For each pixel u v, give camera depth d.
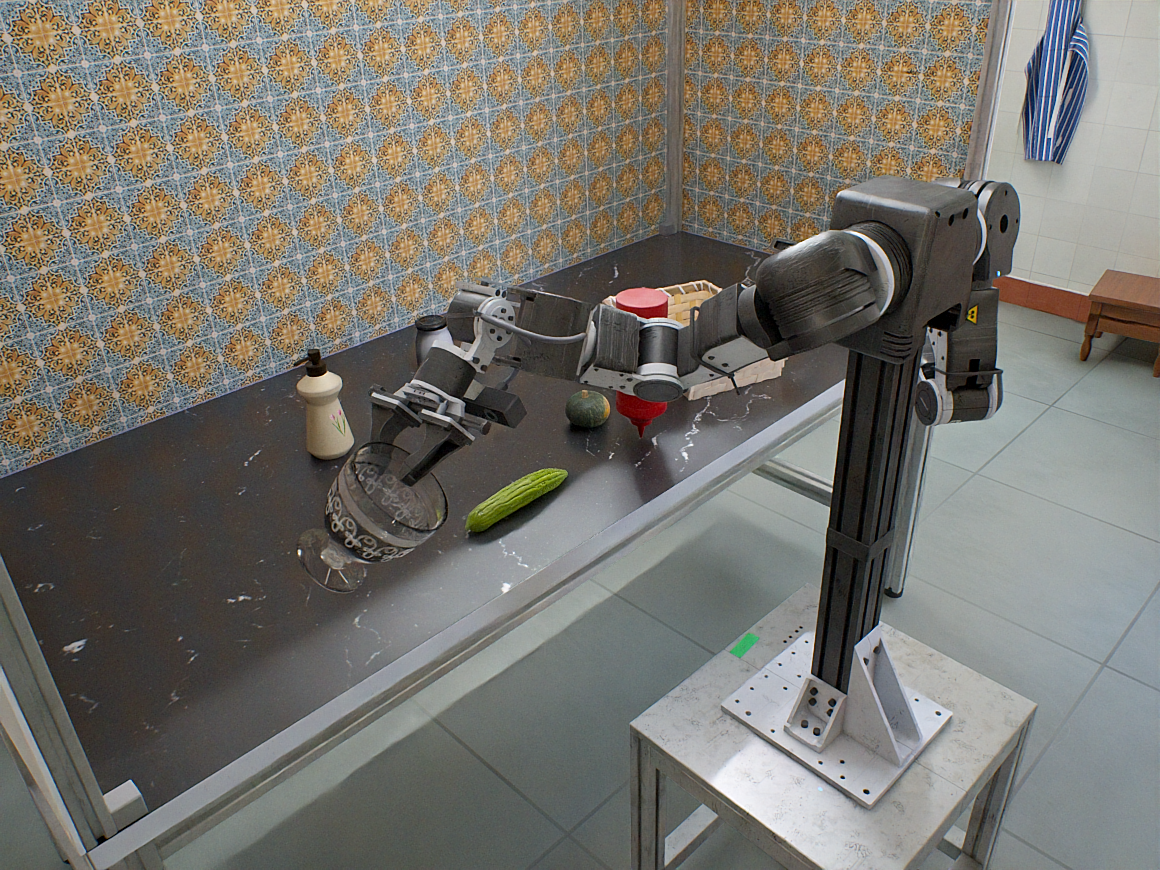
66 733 0.813
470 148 1.886
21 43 1.283
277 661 1.083
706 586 2.352
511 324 0.997
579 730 1.958
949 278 0.991
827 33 1.929
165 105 1.445
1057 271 3.694
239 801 0.994
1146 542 2.452
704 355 1.000
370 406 1.624
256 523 1.326
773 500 2.673
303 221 1.677
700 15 2.131
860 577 1.192
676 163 2.309
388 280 1.851
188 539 1.297
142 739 0.986
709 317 0.996
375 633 1.120
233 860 1.711
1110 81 3.316
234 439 1.537
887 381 1.056
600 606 2.298
